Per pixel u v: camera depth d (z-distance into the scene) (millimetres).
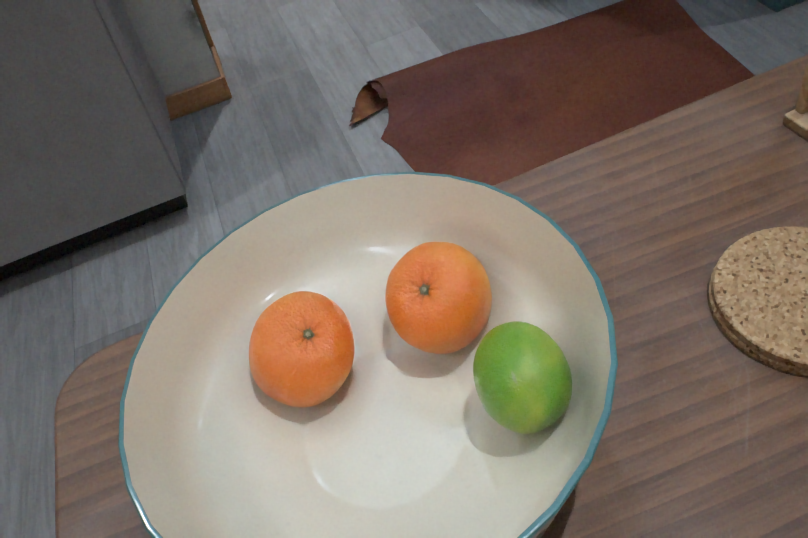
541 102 1848
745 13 1945
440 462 381
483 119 1848
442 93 1932
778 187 477
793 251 424
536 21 2118
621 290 444
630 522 350
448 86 1938
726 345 405
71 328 1621
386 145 1858
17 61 1421
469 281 388
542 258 395
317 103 2051
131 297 1653
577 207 500
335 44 2255
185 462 374
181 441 382
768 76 555
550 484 333
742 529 338
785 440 362
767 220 460
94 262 1762
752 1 1977
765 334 391
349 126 1946
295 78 2164
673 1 2001
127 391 359
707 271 442
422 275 396
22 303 1710
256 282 442
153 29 1967
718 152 510
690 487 356
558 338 385
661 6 1996
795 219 456
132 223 1815
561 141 1729
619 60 1902
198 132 2065
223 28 2471
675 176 502
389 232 453
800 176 479
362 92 2011
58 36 1420
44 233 1671
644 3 2020
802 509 338
